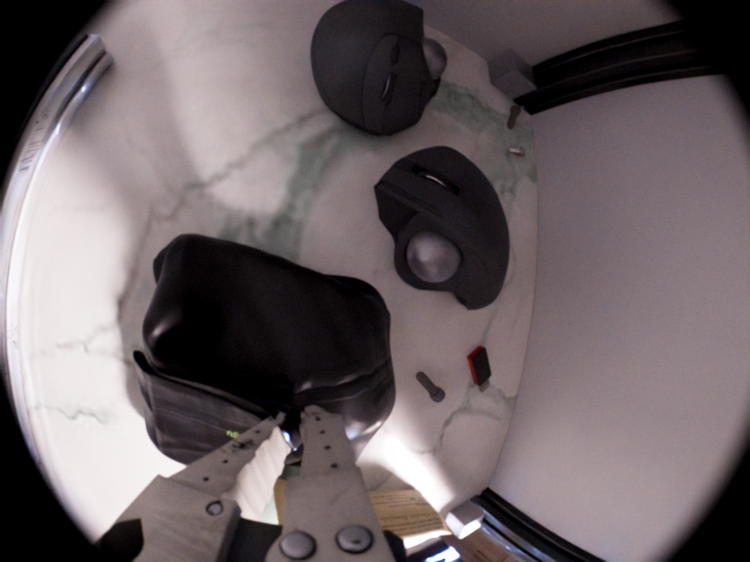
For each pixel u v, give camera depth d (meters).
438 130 0.170
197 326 0.098
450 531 0.145
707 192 0.077
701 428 0.063
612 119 0.148
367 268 0.153
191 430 0.085
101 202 0.070
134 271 0.087
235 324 0.109
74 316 0.063
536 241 0.246
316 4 0.109
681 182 0.100
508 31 0.143
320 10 0.112
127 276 0.085
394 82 0.110
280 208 0.125
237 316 0.108
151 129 0.080
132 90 0.064
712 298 0.080
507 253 0.148
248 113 0.108
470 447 0.230
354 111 0.121
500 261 0.140
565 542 0.134
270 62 0.107
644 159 0.129
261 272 0.106
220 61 0.091
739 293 0.054
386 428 0.172
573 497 0.160
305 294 0.113
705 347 0.082
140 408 0.087
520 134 0.224
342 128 0.136
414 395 0.181
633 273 0.153
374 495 0.159
